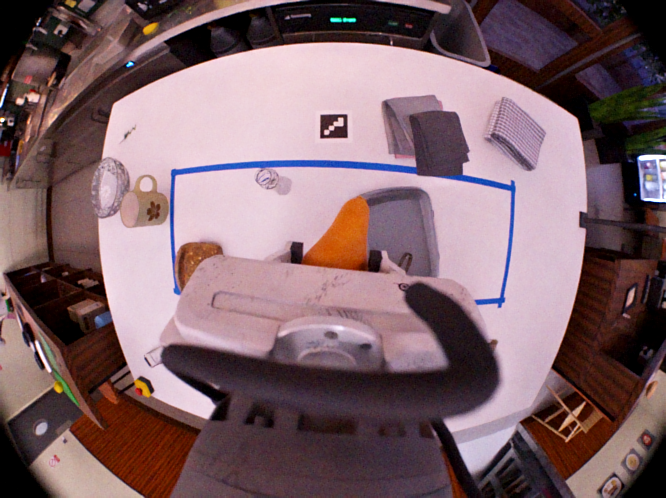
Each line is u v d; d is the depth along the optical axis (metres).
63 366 0.327
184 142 0.495
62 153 0.696
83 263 1.402
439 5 0.289
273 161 0.501
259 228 0.526
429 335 0.100
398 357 0.097
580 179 0.461
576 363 0.517
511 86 0.433
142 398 1.643
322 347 0.105
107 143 0.492
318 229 0.523
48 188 1.206
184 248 0.483
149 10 0.234
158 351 0.590
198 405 0.638
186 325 0.100
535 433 1.248
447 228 0.512
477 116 0.462
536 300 0.534
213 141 0.495
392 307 0.130
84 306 0.782
